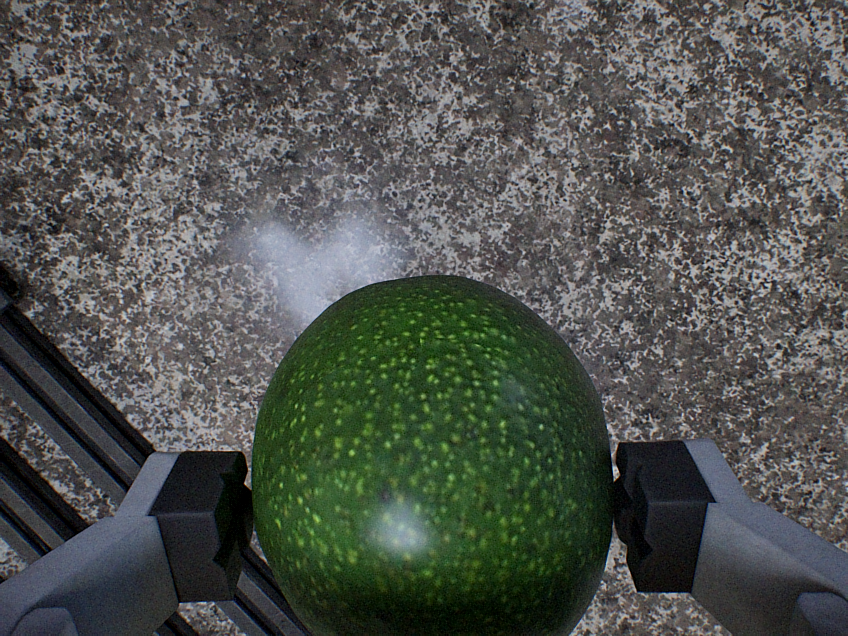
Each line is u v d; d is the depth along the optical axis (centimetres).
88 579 9.1
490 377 9.8
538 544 9.1
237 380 46.5
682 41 45.1
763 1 45.0
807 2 45.0
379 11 44.7
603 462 10.6
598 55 45.1
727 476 10.2
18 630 8.0
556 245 46.1
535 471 9.3
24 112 44.9
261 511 10.4
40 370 43.2
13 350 43.1
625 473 11.0
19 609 8.3
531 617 9.2
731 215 46.1
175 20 44.5
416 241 46.0
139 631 10.0
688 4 44.9
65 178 45.3
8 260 45.7
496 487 9.0
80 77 44.7
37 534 44.2
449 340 10.2
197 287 46.0
